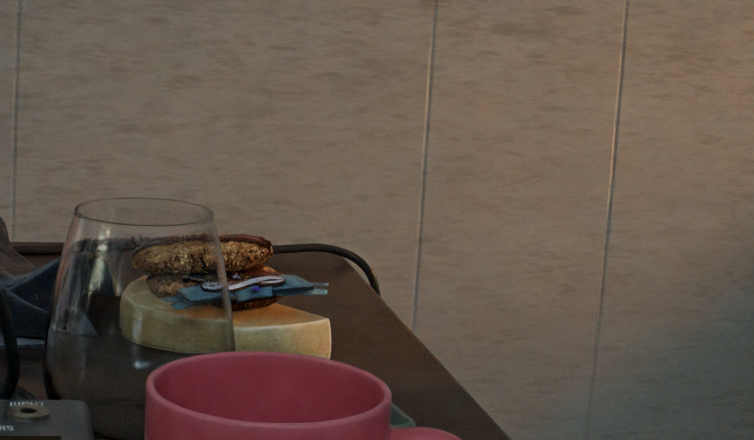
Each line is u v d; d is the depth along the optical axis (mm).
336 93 1207
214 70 1183
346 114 1212
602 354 1299
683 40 1259
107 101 1170
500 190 1251
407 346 950
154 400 519
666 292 1301
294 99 1200
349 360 915
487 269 1262
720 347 1323
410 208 1238
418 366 912
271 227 1217
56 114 1164
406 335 974
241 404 577
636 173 1273
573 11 1234
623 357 1304
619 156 1267
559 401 1300
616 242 1282
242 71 1188
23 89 1154
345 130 1214
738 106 1281
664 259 1294
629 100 1259
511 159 1248
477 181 1245
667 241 1292
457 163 1239
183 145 1189
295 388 577
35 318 896
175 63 1175
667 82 1263
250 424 499
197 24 1173
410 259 1246
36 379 841
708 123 1278
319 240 1227
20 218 1173
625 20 1246
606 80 1252
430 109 1225
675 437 1331
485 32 1222
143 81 1173
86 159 1175
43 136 1165
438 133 1230
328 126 1210
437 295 1257
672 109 1269
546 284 1276
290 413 579
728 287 1313
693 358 1319
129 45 1165
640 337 1304
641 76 1257
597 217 1274
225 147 1197
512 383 1287
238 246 908
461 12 1215
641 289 1295
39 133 1164
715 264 1306
